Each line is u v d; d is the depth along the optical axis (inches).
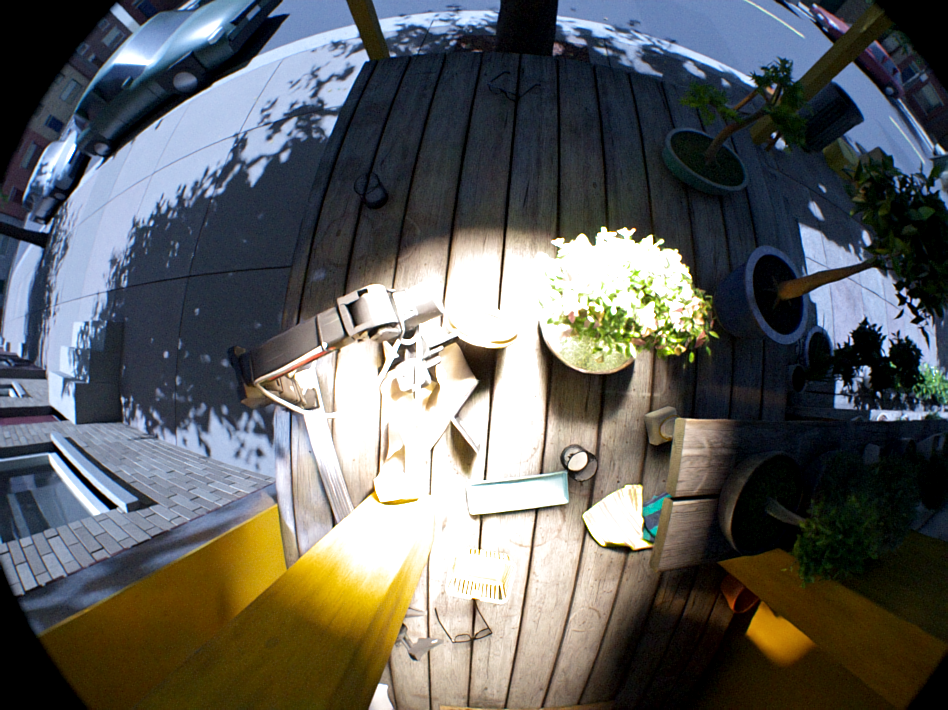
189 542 19.11
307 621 11.46
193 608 15.62
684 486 19.30
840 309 64.32
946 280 5.24
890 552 10.84
